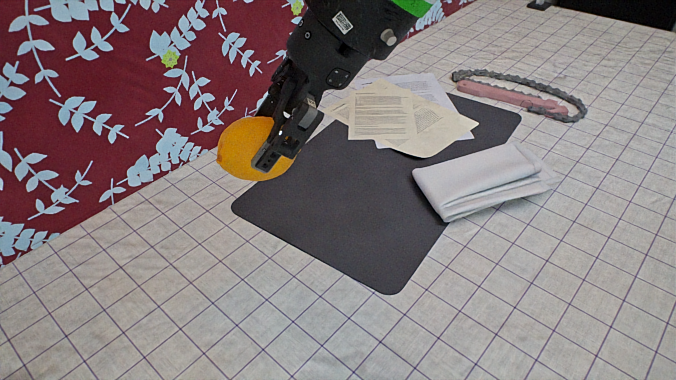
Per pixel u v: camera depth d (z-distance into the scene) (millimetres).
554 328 615
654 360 577
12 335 631
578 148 916
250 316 643
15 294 683
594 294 654
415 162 892
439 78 1152
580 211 781
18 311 660
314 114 412
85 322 643
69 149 723
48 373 587
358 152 922
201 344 612
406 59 1238
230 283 687
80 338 624
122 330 632
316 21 400
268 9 901
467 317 632
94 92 713
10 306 667
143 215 804
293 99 437
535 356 586
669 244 721
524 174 768
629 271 683
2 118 633
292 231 761
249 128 481
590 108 1026
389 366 581
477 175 786
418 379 568
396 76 1152
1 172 662
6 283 699
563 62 1199
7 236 709
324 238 747
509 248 724
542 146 924
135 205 825
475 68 1187
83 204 783
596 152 904
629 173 853
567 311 634
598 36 1314
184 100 846
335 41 399
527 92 1087
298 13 966
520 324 621
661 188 819
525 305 644
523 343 600
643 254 707
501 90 1064
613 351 588
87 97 708
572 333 609
